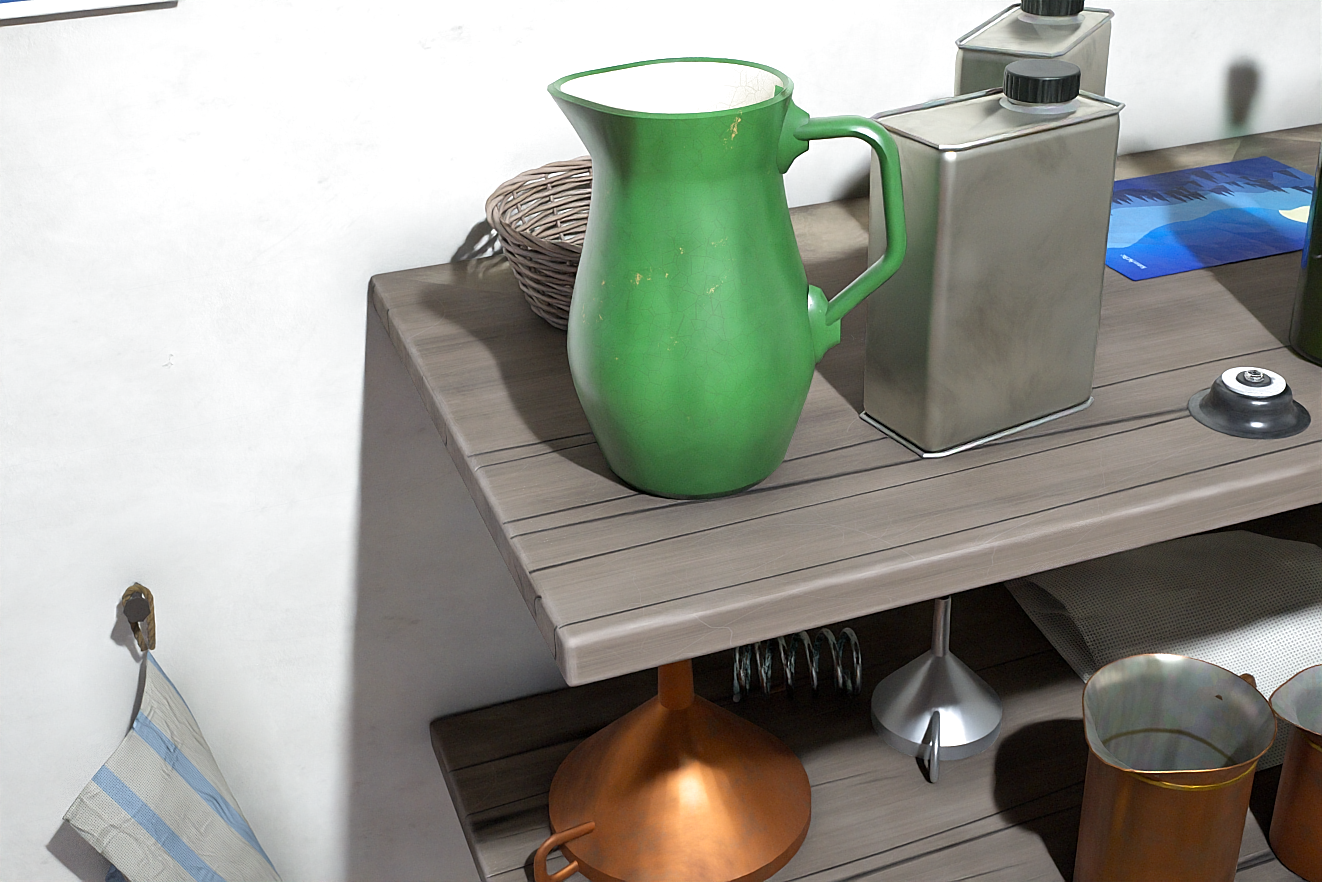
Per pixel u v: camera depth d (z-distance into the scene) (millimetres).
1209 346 899
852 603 708
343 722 1202
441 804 1269
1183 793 927
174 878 1113
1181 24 1185
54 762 1130
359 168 1016
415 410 1107
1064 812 1106
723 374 712
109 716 1129
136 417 1038
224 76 961
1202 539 1371
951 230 735
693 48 1058
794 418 758
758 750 1097
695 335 706
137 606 1038
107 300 997
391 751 1229
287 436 1082
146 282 1001
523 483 785
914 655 1277
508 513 759
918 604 1342
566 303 923
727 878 1039
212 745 1170
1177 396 845
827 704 1224
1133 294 970
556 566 715
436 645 1201
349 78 988
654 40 1046
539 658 1240
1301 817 1023
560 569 713
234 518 1095
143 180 972
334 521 1124
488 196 1054
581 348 739
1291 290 967
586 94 732
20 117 931
